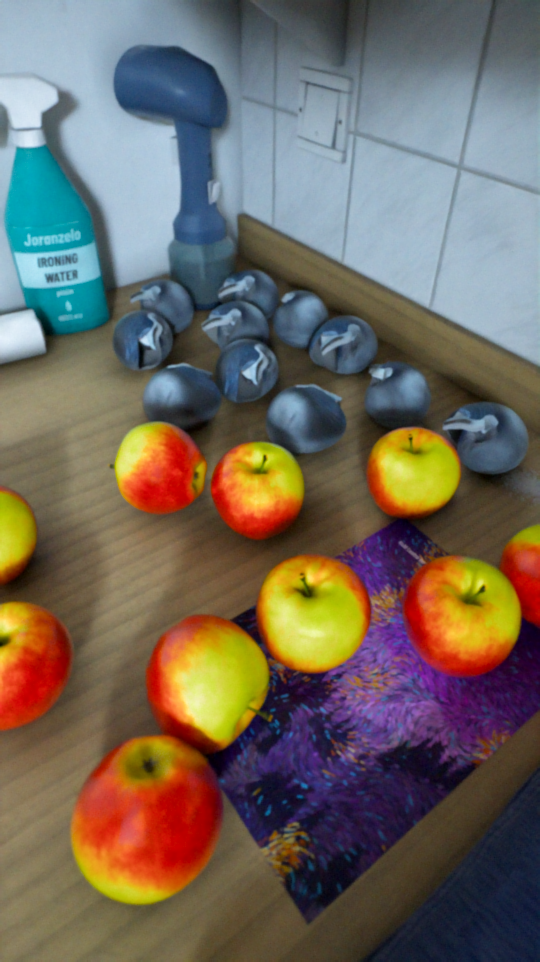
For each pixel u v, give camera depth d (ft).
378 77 2.033
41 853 1.106
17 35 2.056
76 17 2.127
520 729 1.284
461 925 0.891
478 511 1.757
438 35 1.804
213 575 1.577
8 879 1.075
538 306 1.887
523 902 0.902
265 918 1.037
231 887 1.070
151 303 2.395
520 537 1.414
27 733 1.268
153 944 1.009
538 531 1.399
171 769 0.981
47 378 2.242
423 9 1.810
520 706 1.320
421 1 1.805
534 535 1.392
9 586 1.545
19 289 2.538
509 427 1.747
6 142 2.212
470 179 1.905
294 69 2.328
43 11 2.062
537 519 1.736
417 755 1.241
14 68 2.102
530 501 1.789
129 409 2.106
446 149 1.932
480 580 1.291
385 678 1.366
